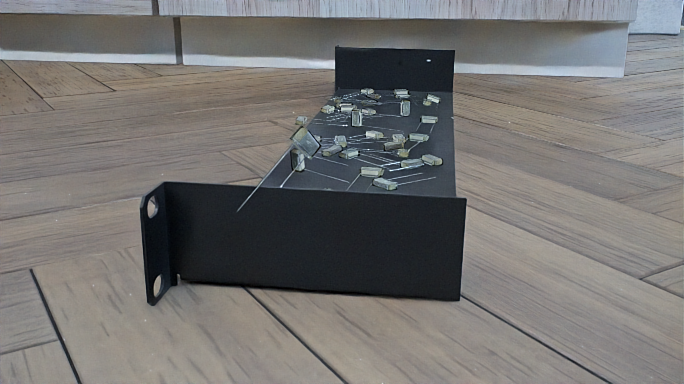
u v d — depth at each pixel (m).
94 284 0.286
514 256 0.309
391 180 0.409
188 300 0.271
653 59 0.903
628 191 0.395
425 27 0.802
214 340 0.243
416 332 0.247
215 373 0.223
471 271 0.295
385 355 0.233
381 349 0.237
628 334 0.245
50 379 0.221
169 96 0.685
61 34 0.922
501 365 0.227
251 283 0.278
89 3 0.844
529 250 0.316
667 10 1.175
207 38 0.873
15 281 0.290
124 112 0.612
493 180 0.415
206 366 0.227
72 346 0.240
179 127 0.556
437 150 0.474
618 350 0.235
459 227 0.258
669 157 0.460
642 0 1.180
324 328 0.251
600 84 0.729
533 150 0.481
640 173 0.427
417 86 0.684
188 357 0.232
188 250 0.277
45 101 0.672
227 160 0.463
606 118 0.574
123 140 0.517
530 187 0.402
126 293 0.278
